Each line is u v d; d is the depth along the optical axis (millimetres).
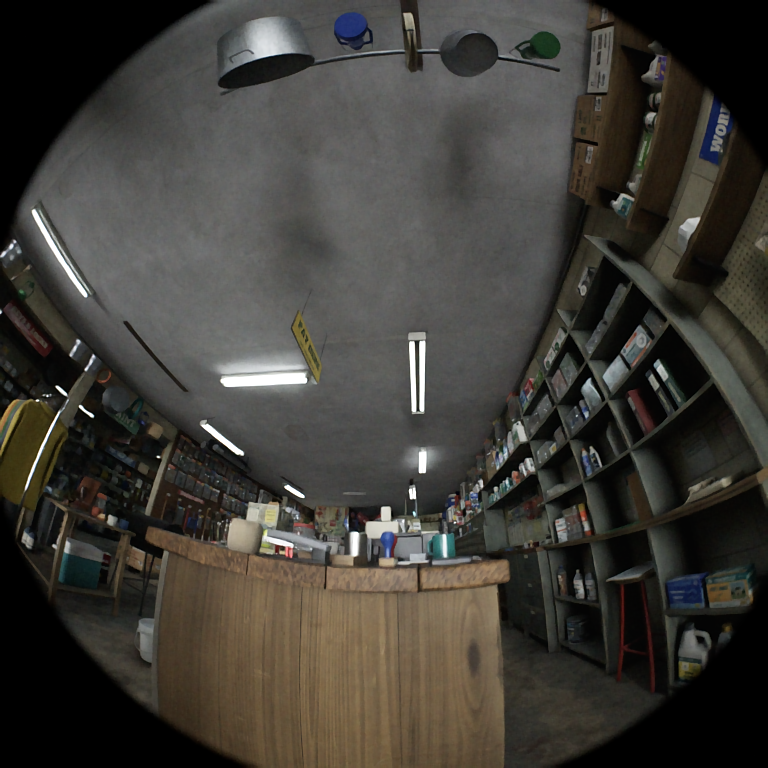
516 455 2588
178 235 1470
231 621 303
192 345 2423
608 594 947
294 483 6603
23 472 604
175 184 1164
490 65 619
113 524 1161
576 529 1451
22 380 1955
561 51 631
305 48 504
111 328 2069
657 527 756
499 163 1270
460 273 1939
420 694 236
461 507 5456
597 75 601
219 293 1955
